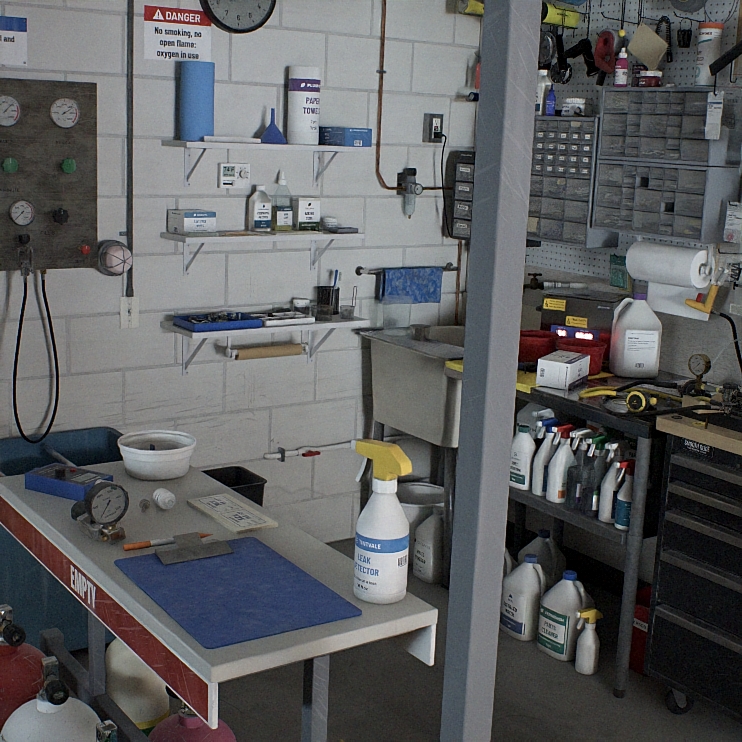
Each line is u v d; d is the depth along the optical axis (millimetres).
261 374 4363
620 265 4043
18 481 1970
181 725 2111
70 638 3545
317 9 4193
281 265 4320
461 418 1144
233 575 1594
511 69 1048
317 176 4313
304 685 1467
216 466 4328
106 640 3620
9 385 3801
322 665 1452
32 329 3808
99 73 3769
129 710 2278
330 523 4694
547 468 3705
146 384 4091
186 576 1583
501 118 1057
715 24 3533
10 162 3478
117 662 2269
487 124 1073
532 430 3988
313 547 1722
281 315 4234
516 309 1110
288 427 4481
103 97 3792
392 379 4389
